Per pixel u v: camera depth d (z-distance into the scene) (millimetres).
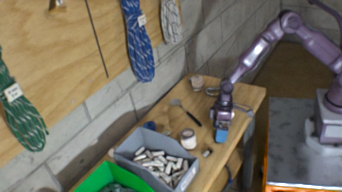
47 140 877
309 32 870
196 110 1240
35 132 719
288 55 2927
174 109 1270
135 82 1194
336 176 946
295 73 2629
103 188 906
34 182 860
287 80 2555
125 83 1143
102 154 1113
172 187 887
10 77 641
